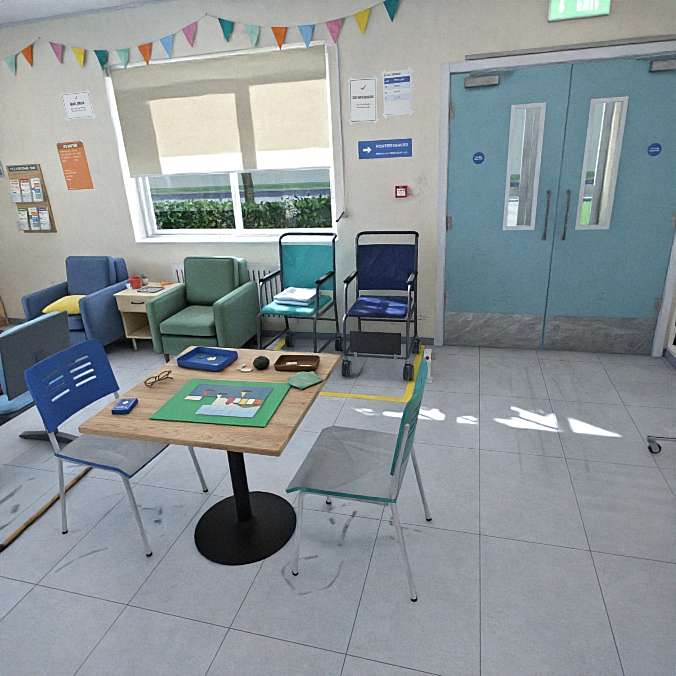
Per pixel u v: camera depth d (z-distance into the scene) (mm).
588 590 1892
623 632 1726
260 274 4373
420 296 4139
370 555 2112
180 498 2532
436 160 3716
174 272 4600
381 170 3848
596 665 1624
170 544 2235
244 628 1820
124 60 4054
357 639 1755
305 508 2411
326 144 3938
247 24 3702
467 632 1758
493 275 3917
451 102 3547
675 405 3121
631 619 1770
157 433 1731
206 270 4139
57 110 4394
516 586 1926
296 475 1966
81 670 1703
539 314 3934
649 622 1756
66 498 2582
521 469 2603
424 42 3454
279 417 1789
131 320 4485
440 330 4190
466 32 3367
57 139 4501
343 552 2136
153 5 3846
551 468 2597
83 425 1812
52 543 2281
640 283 3656
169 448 2972
